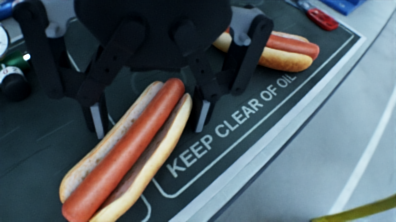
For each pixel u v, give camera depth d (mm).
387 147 1246
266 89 226
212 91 146
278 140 192
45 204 143
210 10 106
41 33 91
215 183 164
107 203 122
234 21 120
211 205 155
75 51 235
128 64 117
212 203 156
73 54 232
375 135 1293
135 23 93
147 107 159
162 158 147
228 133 191
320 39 292
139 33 97
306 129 1274
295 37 232
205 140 185
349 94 1486
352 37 308
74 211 108
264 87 227
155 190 158
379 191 1069
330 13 345
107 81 114
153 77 222
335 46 287
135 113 163
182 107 163
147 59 117
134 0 94
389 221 965
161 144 147
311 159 1160
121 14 97
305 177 1097
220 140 186
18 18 83
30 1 81
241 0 333
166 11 101
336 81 245
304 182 1080
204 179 166
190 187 161
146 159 145
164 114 160
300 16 324
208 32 114
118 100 201
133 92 208
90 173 125
